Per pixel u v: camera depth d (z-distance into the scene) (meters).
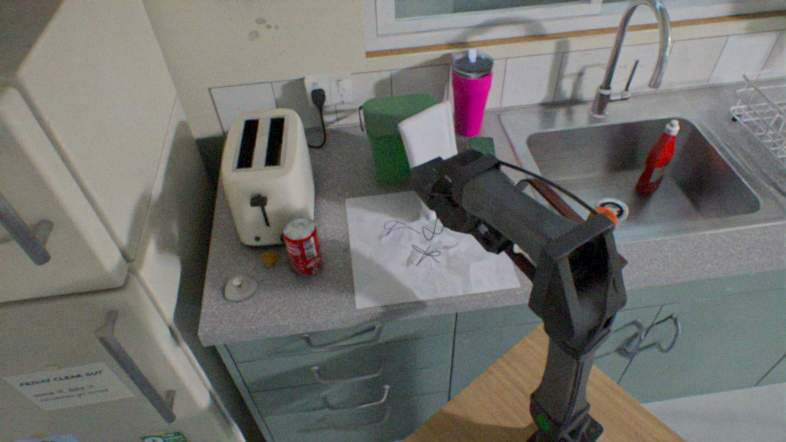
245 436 1.545
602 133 1.460
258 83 1.346
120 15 1.010
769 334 1.455
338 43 1.299
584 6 1.371
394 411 1.484
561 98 1.508
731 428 1.781
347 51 1.317
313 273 1.115
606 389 0.972
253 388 1.285
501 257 1.137
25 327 0.927
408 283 1.098
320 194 1.289
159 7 1.181
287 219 1.115
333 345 1.195
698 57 1.471
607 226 0.612
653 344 1.400
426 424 0.938
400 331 1.191
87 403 1.136
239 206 1.081
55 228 0.775
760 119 1.325
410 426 1.573
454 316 1.177
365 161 1.368
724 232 1.166
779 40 1.467
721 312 1.329
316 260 1.096
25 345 0.964
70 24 0.814
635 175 1.550
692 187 1.454
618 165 1.546
